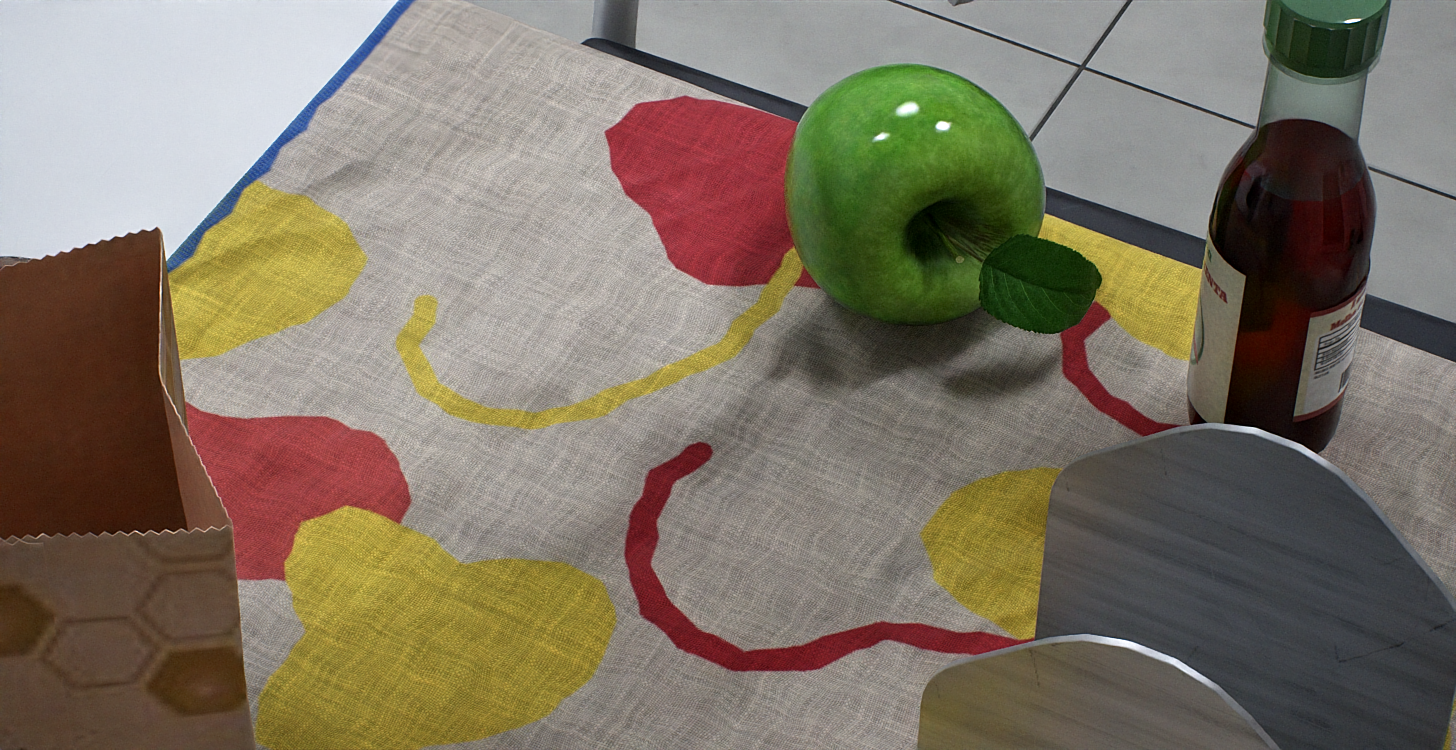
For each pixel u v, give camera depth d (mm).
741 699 1145
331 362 1235
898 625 1165
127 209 1282
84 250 913
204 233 1273
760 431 1218
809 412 1223
